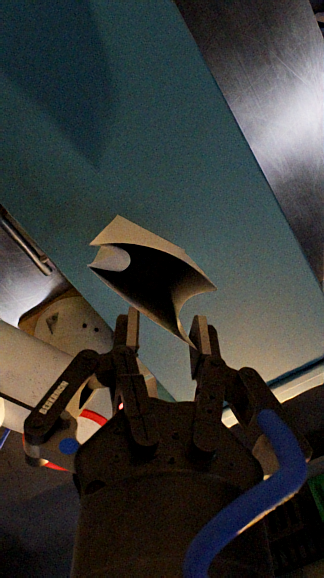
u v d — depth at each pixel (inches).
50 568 103.37
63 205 19.06
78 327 26.07
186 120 17.58
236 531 4.22
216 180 18.97
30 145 17.63
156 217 19.67
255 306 22.63
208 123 17.70
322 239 27.99
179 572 5.37
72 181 18.54
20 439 78.98
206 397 8.76
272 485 4.20
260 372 25.09
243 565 5.70
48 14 15.32
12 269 27.05
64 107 16.98
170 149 18.14
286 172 25.50
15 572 103.32
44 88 16.57
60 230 19.66
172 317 14.30
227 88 22.87
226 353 24.15
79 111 17.10
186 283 12.57
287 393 27.69
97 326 26.51
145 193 19.05
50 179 18.42
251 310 22.75
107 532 6.04
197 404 8.71
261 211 19.89
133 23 15.66
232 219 19.99
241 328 23.32
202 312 22.59
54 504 89.97
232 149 18.32
